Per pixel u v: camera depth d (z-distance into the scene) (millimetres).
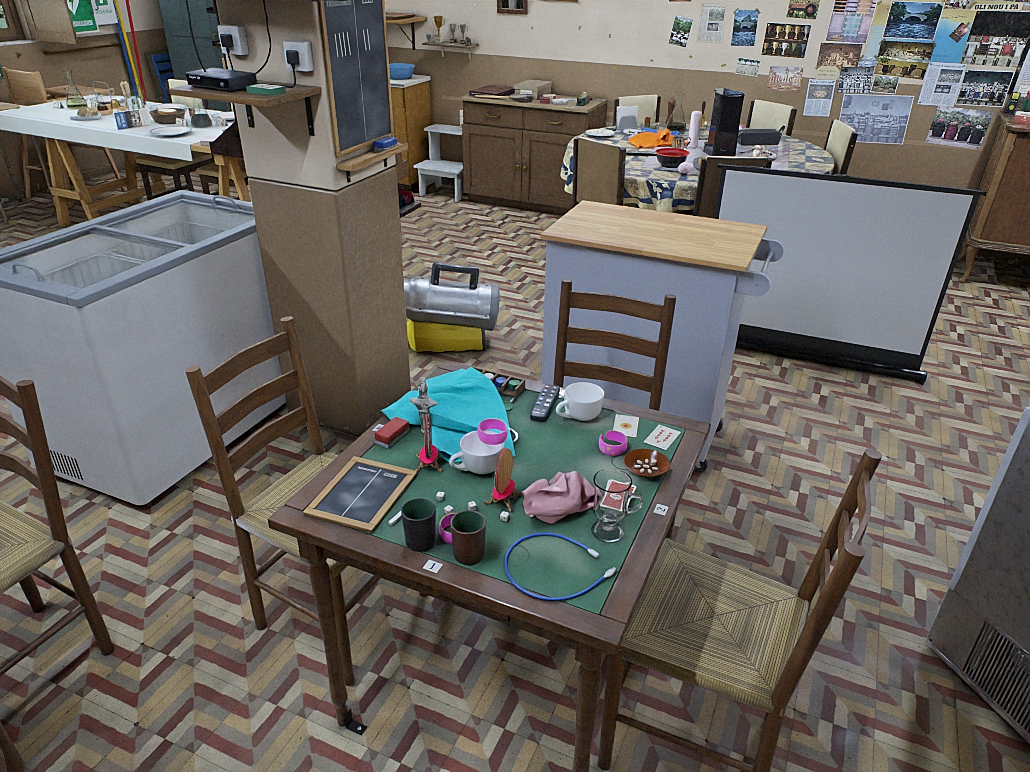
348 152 2652
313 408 2263
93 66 6248
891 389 3593
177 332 2702
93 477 2782
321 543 1602
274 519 1643
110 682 2157
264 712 2076
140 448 2669
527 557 1552
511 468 1699
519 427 1961
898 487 2955
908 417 3386
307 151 2622
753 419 3357
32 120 4895
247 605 2401
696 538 2688
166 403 2730
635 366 2879
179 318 2696
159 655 2236
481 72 5886
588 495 1673
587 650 1460
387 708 2088
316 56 2434
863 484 1579
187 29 6205
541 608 1434
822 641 2306
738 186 3559
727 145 4284
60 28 5641
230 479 2026
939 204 3274
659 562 1944
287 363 3173
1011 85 4555
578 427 1964
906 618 2390
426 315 3722
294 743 1998
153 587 2464
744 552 2631
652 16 5192
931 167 4917
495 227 5522
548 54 5605
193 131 4715
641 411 2032
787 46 4939
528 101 5425
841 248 3511
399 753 1976
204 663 2212
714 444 3188
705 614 1803
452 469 1804
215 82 2367
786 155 4368
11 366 2656
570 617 1416
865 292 3562
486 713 2078
